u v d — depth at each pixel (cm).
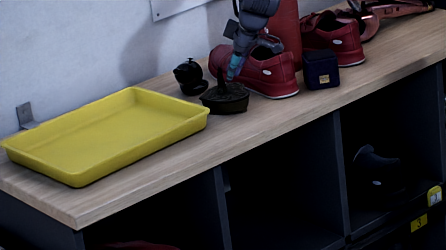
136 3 232.8
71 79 227.1
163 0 236.2
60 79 225.5
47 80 223.7
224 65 228.1
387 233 235.6
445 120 268.0
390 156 257.4
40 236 198.7
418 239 259.8
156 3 235.2
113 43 231.5
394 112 251.5
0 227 210.8
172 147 204.4
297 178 236.6
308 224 237.8
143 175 195.3
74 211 186.3
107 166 195.8
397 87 248.1
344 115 264.6
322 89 220.2
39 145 211.3
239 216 244.7
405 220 239.6
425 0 259.3
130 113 220.1
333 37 228.0
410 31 243.3
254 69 220.6
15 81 219.2
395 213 239.7
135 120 216.7
